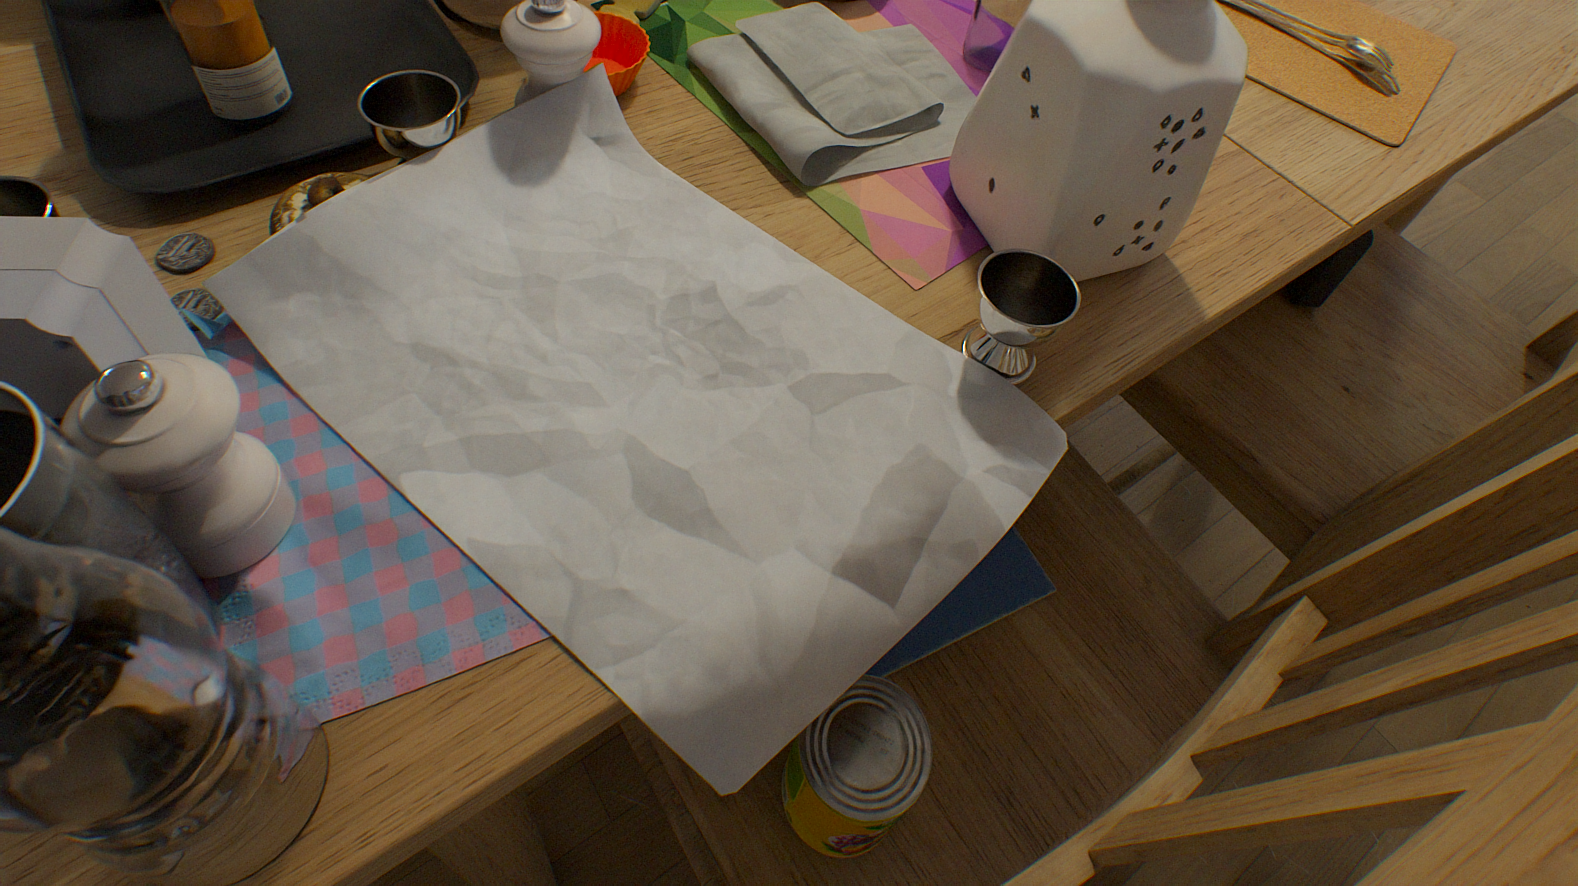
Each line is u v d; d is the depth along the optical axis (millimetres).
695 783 575
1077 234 468
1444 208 1817
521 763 322
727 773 374
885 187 549
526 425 410
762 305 474
